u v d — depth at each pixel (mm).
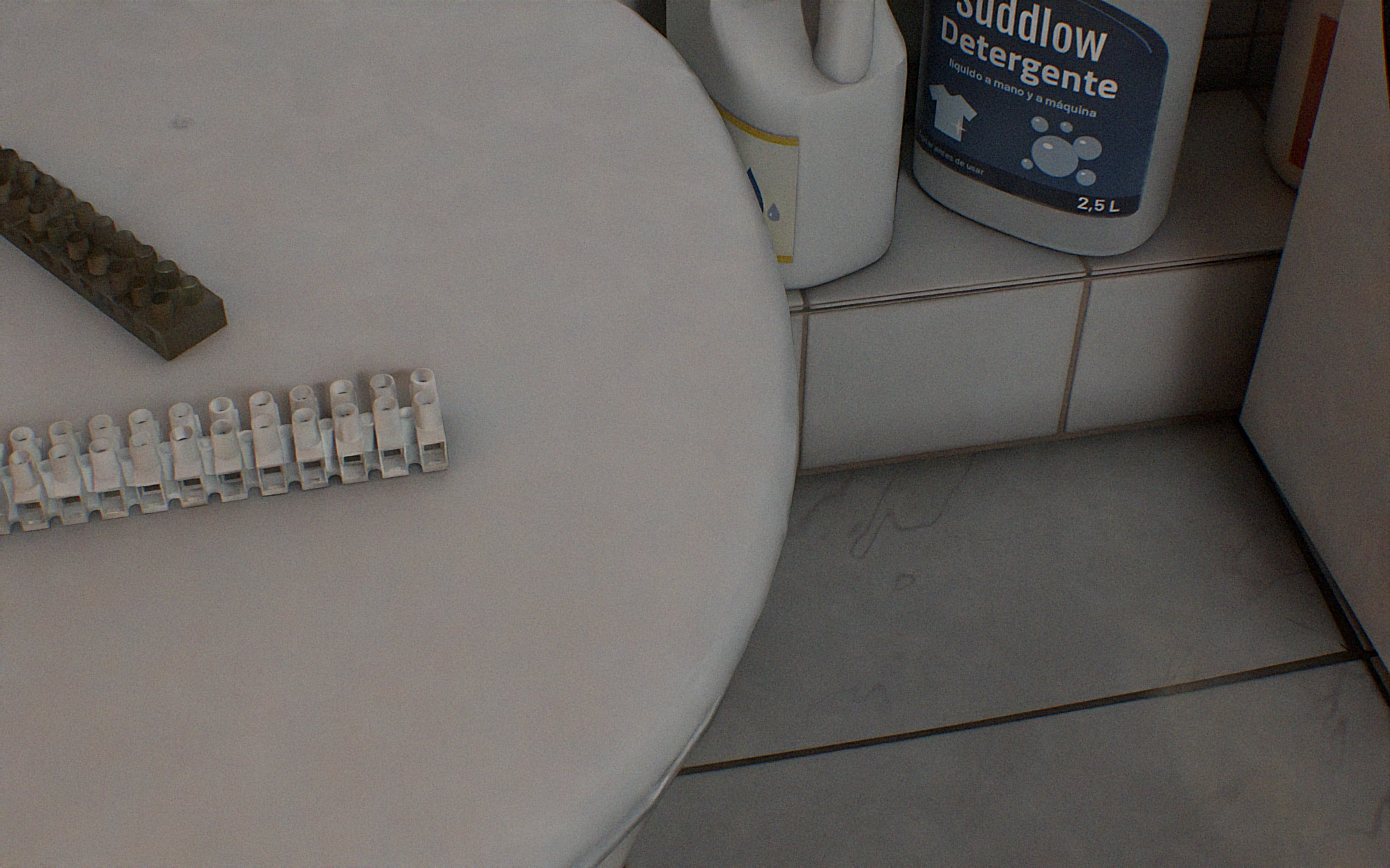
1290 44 1044
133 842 413
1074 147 988
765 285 555
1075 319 1054
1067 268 1033
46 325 531
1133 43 939
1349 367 966
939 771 954
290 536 476
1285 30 1055
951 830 929
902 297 1020
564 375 520
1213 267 1049
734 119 956
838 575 1046
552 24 645
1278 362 1043
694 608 467
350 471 488
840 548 1060
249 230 561
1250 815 934
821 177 964
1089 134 980
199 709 438
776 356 533
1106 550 1060
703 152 597
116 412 506
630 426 507
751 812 937
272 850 413
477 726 438
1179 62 959
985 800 942
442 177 581
